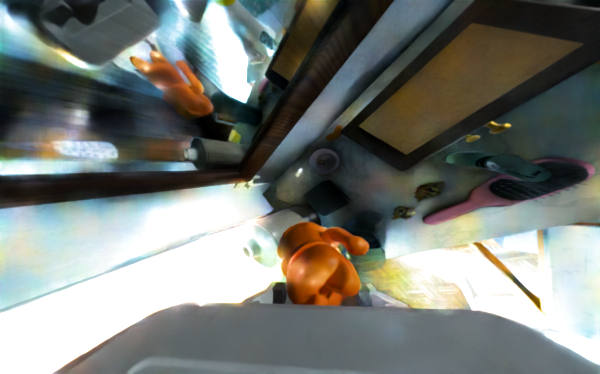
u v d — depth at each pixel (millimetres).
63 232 292
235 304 85
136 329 65
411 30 273
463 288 821
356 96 376
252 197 695
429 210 310
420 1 230
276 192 606
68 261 396
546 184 208
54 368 744
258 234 337
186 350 57
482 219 266
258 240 336
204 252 1521
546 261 341
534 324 560
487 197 246
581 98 193
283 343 59
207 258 1461
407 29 266
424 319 69
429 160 296
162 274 1210
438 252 975
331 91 313
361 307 80
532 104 215
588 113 192
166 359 54
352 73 296
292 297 116
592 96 188
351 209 417
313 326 67
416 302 1110
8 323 775
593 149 194
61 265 396
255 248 325
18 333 784
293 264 147
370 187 375
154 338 63
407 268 1107
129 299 1028
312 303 106
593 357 441
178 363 53
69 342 813
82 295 950
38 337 783
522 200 213
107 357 53
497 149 242
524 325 64
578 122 197
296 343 58
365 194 386
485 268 854
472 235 277
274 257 318
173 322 72
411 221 333
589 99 190
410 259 1083
